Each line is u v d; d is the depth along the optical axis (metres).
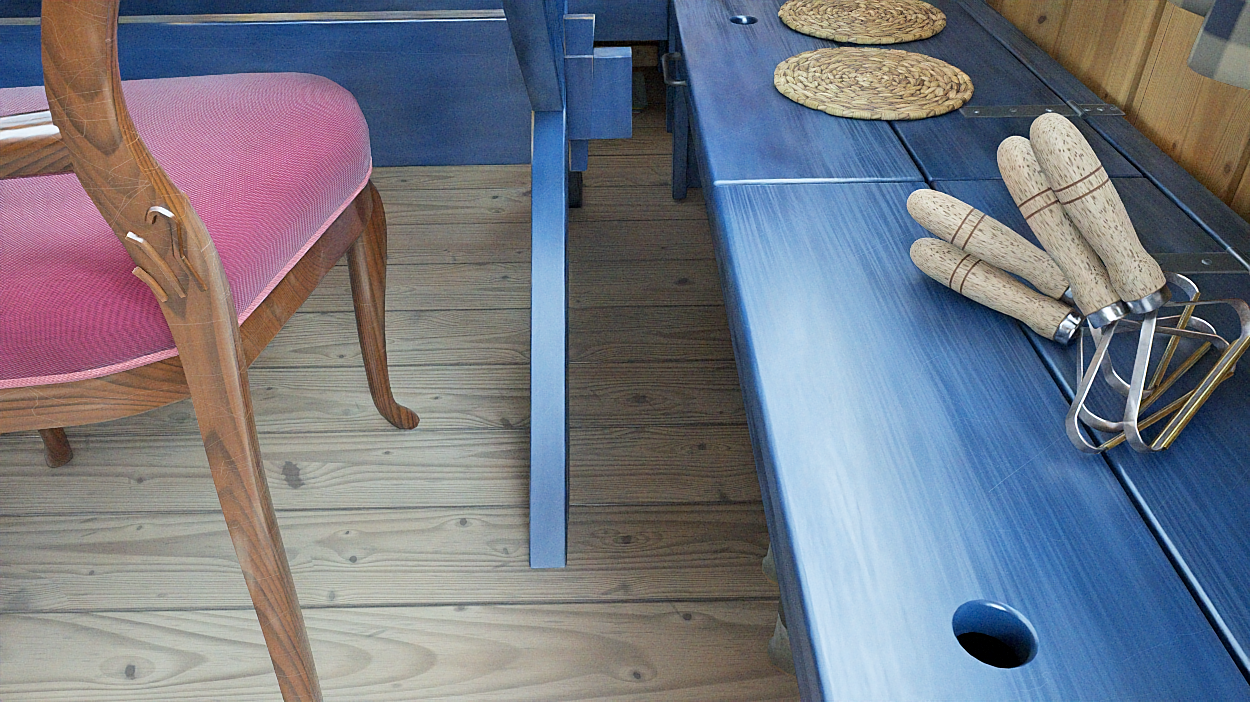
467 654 0.920
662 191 1.743
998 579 0.424
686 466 1.135
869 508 0.461
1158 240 0.674
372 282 1.042
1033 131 0.494
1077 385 0.527
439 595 0.980
